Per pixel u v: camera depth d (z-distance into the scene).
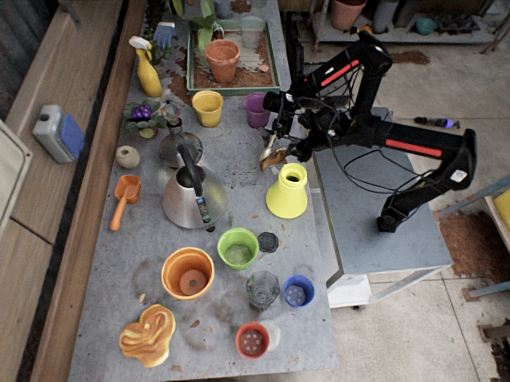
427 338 1.700
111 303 0.900
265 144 1.075
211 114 1.176
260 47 1.530
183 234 1.019
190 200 0.928
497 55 3.062
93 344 0.844
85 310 0.886
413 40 2.886
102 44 1.145
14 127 0.691
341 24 2.824
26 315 0.690
